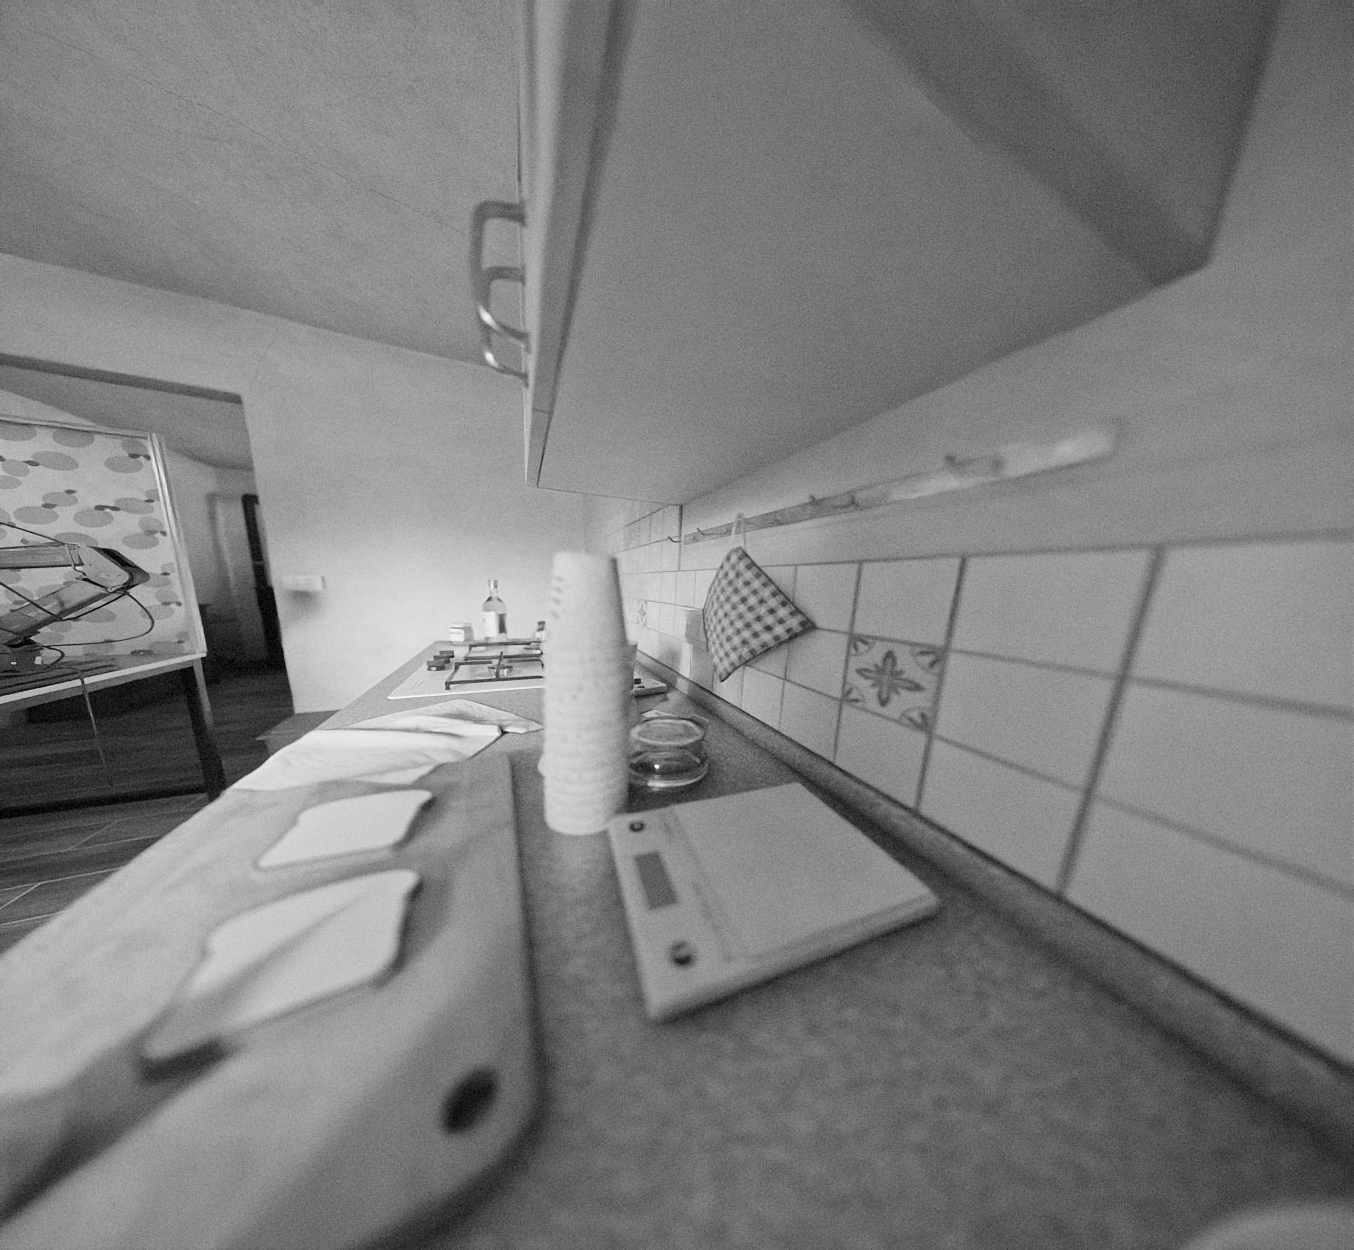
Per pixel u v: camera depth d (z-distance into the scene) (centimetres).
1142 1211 14.4
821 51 12.2
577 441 46.8
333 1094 16.0
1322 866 16.8
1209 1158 15.9
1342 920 16.4
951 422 31.3
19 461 106.2
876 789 38.7
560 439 46.3
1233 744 18.8
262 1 64.4
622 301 23.3
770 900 26.0
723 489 66.2
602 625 32.1
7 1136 12.8
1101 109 14.0
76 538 112.8
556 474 61.7
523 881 29.3
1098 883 23.5
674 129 14.4
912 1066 18.6
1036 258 19.4
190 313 135.0
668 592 89.7
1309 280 17.1
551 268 21.1
